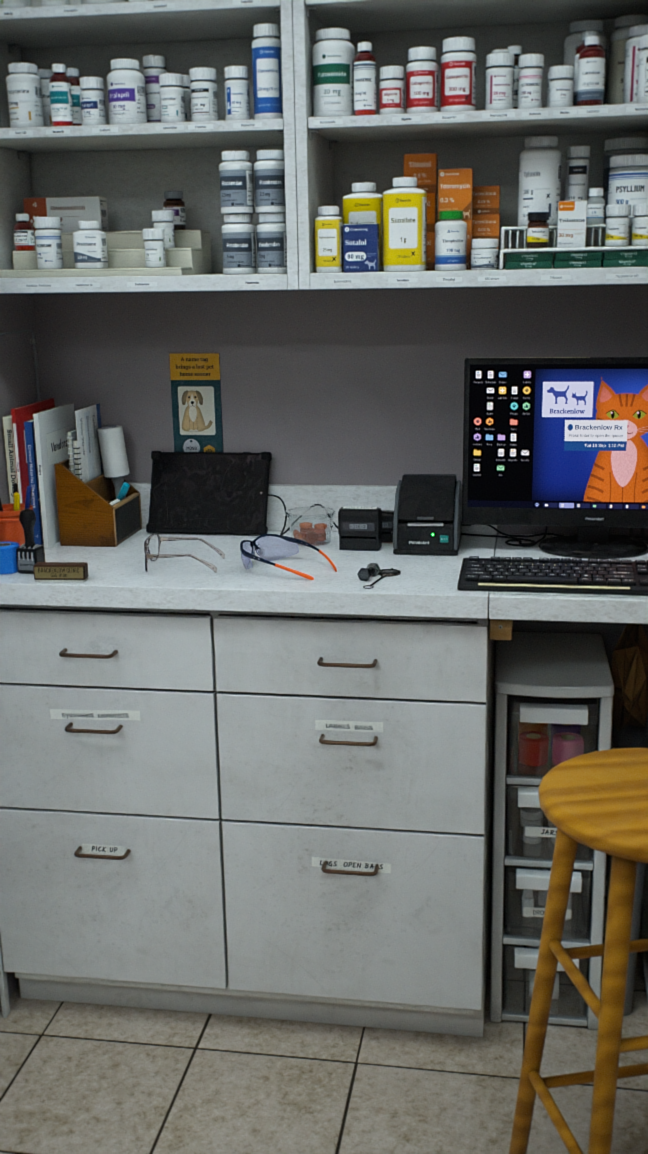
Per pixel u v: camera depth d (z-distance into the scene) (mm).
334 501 2508
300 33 2024
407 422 2461
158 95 2166
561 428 2243
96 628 2177
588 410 2227
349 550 2359
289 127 2065
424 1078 2227
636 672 2343
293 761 2180
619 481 2243
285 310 2444
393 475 2494
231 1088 2210
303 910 2255
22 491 2400
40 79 2167
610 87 2113
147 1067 2272
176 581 2153
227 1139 2084
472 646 2070
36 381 2541
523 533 2480
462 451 2458
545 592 2031
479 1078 2225
